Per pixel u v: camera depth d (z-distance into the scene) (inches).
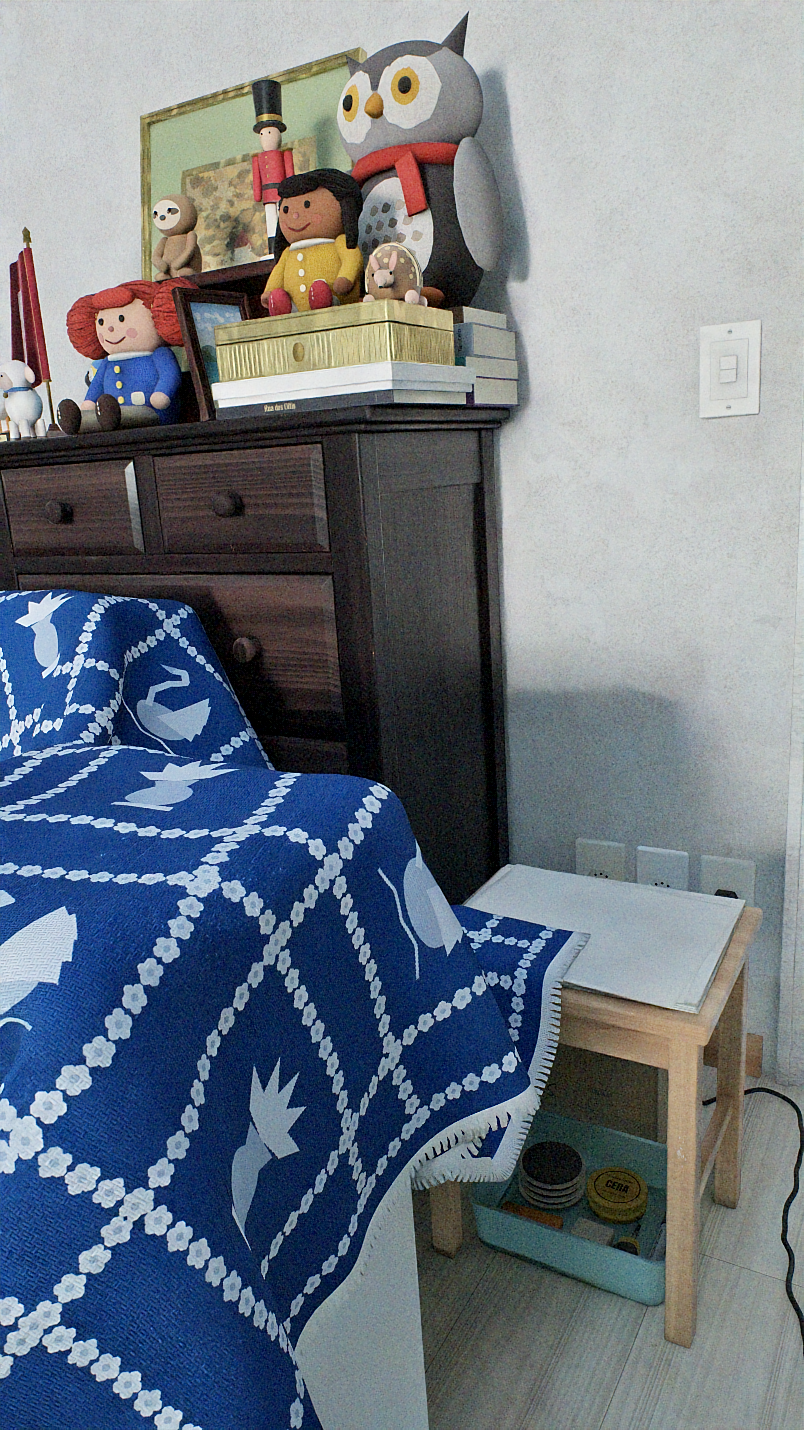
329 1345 28.13
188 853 23.66
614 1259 45.26
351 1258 27.51
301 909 24.27
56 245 72.58
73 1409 18.89
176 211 56.51
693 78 49.25
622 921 45.95
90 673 42.22
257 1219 23.53
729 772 57.57
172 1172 19.48
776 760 56.02
